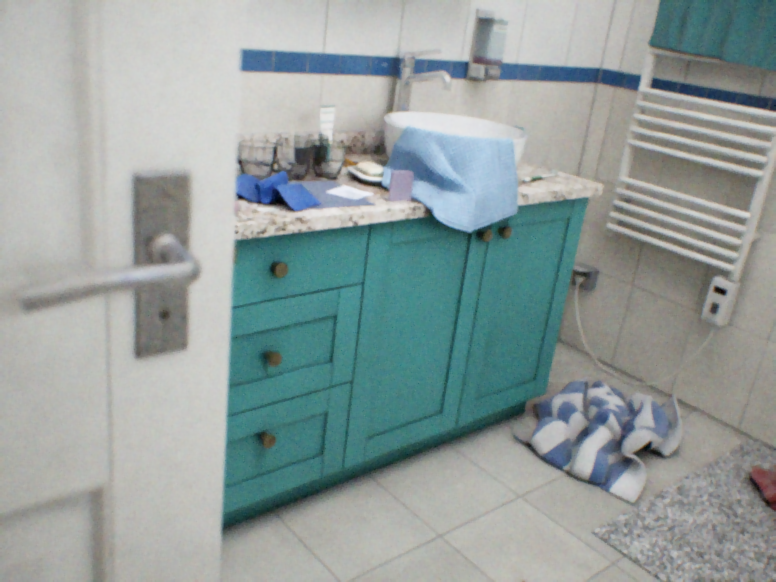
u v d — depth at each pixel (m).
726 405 2.550
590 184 2.102
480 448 2.238
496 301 2.059
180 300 0.600
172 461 0.659
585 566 1.814
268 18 1.825
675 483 2.182
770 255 2.362
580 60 2.631
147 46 0.518
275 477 1.745
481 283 1.977
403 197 1.699
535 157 2.665
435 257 1.836
